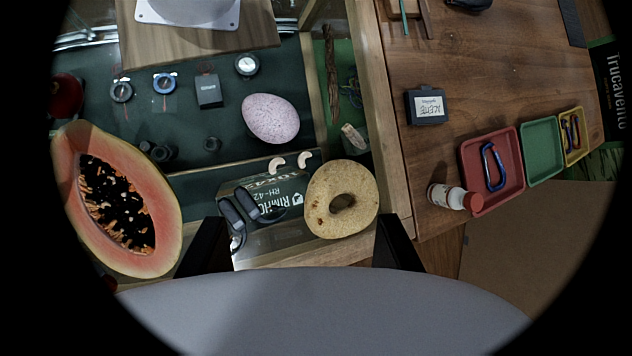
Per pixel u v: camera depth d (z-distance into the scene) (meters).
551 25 0.685
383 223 0.054
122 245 0.221
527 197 1.292
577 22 0.773
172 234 0.238
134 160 0.235
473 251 1.510
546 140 0.587
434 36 0.486
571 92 0.680
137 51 0.287
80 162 0.218
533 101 0.588
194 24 0.309
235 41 0.333
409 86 0.447
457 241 1.584
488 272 1.372
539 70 0.619
